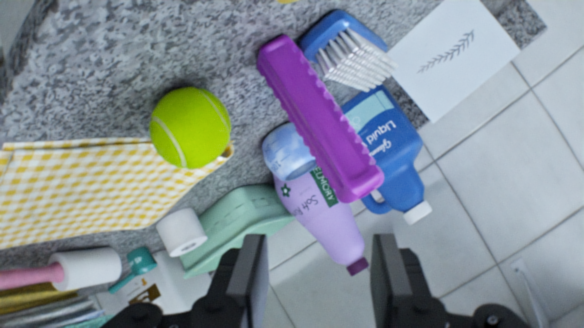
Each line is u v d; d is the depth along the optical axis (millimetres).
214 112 322
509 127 595
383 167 568
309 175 628
